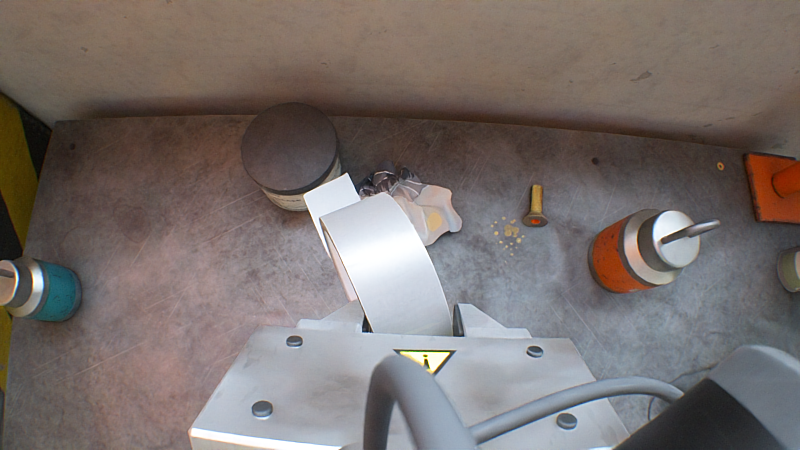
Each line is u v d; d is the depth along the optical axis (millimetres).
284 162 444
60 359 451
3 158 530
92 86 530
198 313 476
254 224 507
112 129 538
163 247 496
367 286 187
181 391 450
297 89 560
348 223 205
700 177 545
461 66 502
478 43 457
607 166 543
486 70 506
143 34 434
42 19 385
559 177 536
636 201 531
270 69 514
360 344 153
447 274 498
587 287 498
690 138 628
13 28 390
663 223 390
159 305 476
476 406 120
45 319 429
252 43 463
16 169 561
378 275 189
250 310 480
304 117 459
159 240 498
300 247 502
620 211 526
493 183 530
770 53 398
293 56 489
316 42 464
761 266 511
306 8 410
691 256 382
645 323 487
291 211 513
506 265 503
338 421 112
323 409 117
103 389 445
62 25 401
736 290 500
